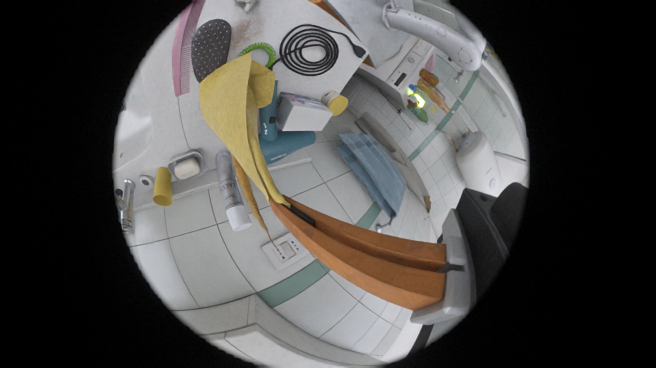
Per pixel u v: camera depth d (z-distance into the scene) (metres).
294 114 0.215
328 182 0.466
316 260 0.256
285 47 0.124
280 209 0.057
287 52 0.139
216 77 0.086
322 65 0.203
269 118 0.212
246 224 0.178
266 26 0.066
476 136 0.234
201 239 0.127
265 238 0.237
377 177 0.491
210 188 0.221
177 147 0.106
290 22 0.076
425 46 0.190
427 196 0.751
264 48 0.101
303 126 0.261
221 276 0.100
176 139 0.095
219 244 0.155
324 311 0.132
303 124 0.255
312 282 0.201
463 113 0.381
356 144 0.592
